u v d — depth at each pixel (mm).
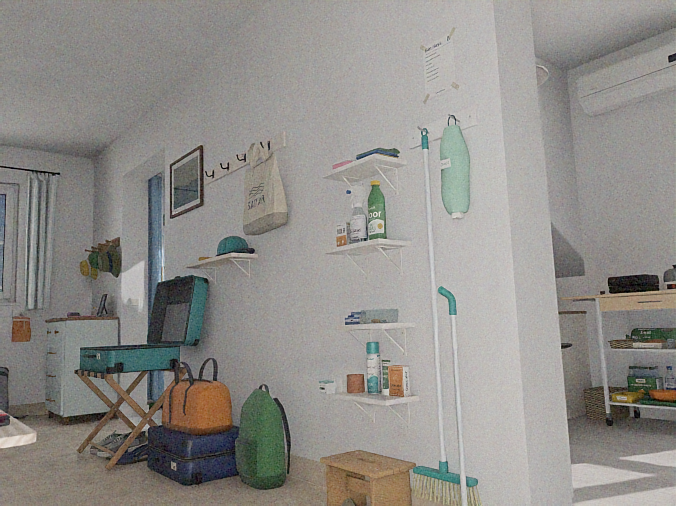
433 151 2092
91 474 2907
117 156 5143
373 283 2318
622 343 3682
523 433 1741
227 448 2764
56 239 5448
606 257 4217
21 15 3144
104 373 3057
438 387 1955
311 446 2600
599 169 4291
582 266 4451
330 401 2505
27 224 5191
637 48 4112
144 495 2500
